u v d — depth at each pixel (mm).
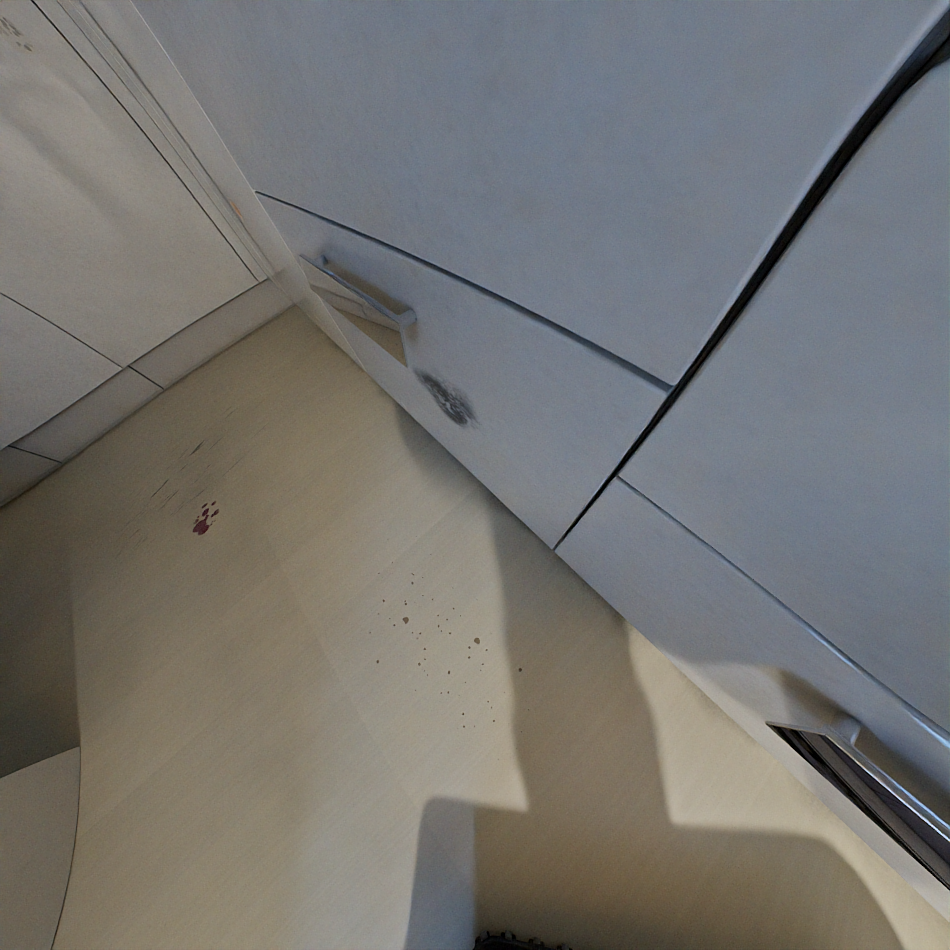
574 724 425
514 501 387
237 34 124
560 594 521
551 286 102
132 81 433
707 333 73
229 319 1000
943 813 118
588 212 74
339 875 354
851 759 112
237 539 646
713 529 122
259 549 628
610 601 359
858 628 90
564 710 436
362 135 114
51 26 469
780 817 333
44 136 509
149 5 179
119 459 834
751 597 131
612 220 71
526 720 435
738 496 100
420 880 346
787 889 301
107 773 434
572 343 114
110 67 510
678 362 85
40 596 625
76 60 490
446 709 453
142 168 605
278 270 624
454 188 101
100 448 875
